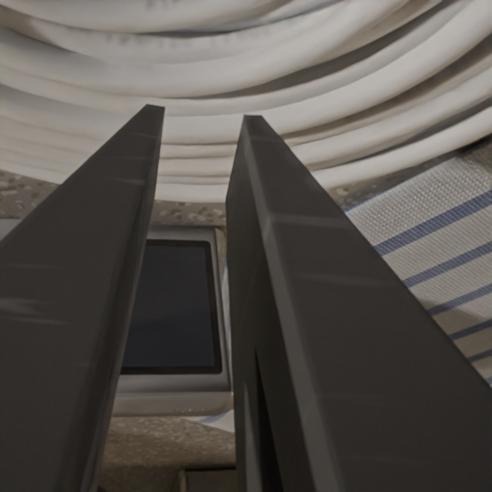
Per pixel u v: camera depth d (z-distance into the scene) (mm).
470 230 304
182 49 149
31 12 137
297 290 56
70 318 51
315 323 54
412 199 285
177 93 151
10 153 164
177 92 150
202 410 274
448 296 347
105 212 59
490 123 162
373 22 142
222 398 267
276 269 59
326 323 54
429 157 170
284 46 147
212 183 176
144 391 260
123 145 65
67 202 59
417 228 299
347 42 145
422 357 53
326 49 145
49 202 59
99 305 52
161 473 527
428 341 54
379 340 53
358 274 58
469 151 267
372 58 152
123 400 260
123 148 65
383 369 51
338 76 154
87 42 145
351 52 152
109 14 140
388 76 152
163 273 281
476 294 348
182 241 289
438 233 303
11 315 50
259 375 64
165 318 273
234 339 73
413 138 170
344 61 153
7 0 134
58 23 142
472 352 398
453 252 317
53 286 53
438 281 335
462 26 144
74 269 54
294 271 57
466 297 349
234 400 72
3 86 147
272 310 60
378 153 172
